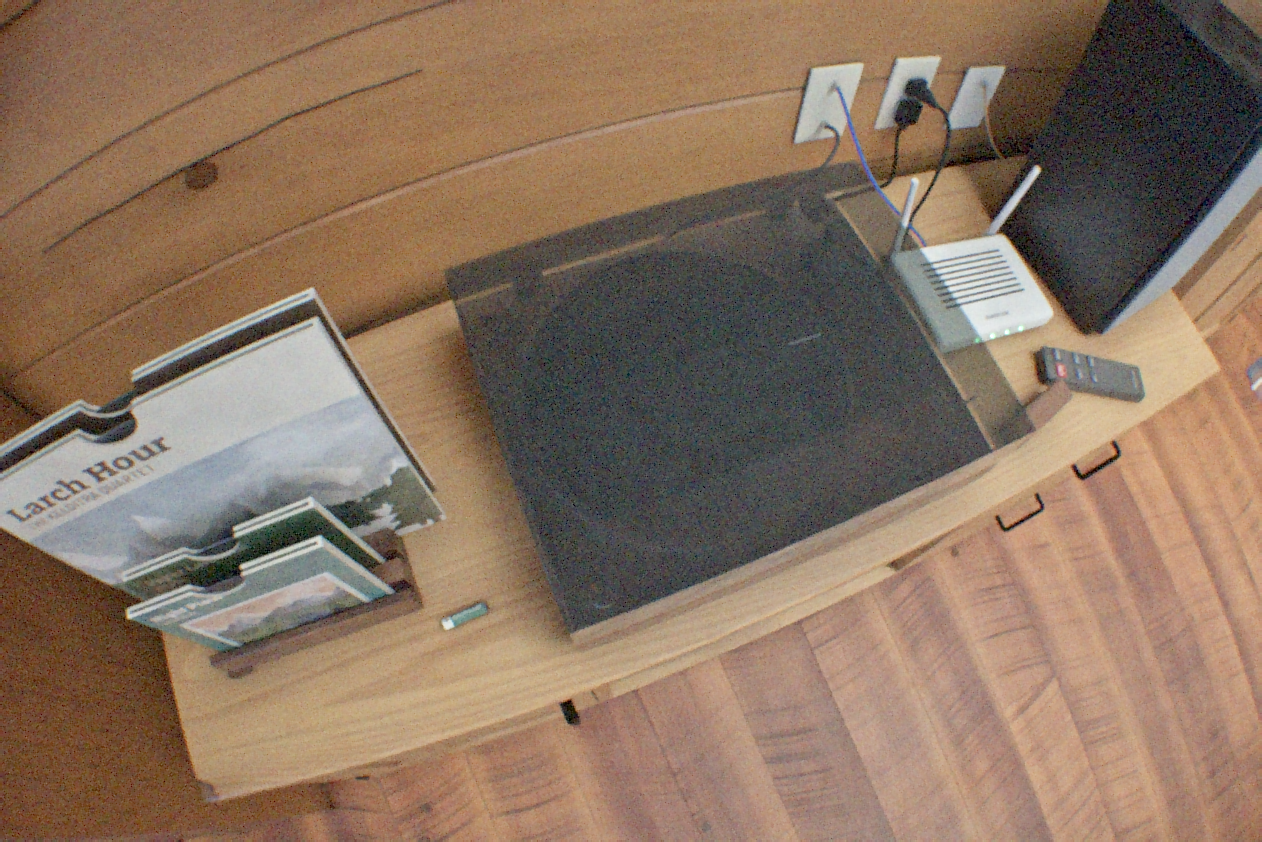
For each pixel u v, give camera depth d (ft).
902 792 3.513
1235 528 4.209
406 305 2.490
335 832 3.297
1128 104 1.758
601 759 3.579
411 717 1.880
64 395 1.916
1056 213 2.354
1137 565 4.083
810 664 3.823
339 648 1.949
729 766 3.581
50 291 1.534
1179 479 4.367
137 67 1.152
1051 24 2.201
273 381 1.216
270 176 1.696
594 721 3.664
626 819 3.444
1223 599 3.968
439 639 1.980
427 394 2.301
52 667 1.556
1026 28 2.200
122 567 1.504
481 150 1.990
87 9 0.924
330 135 1.680
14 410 1.719
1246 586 4.006
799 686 3.771
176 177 1.511
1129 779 3.465
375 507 1.838
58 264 1.479
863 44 2.105
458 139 1.911
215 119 1.429
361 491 1.730
